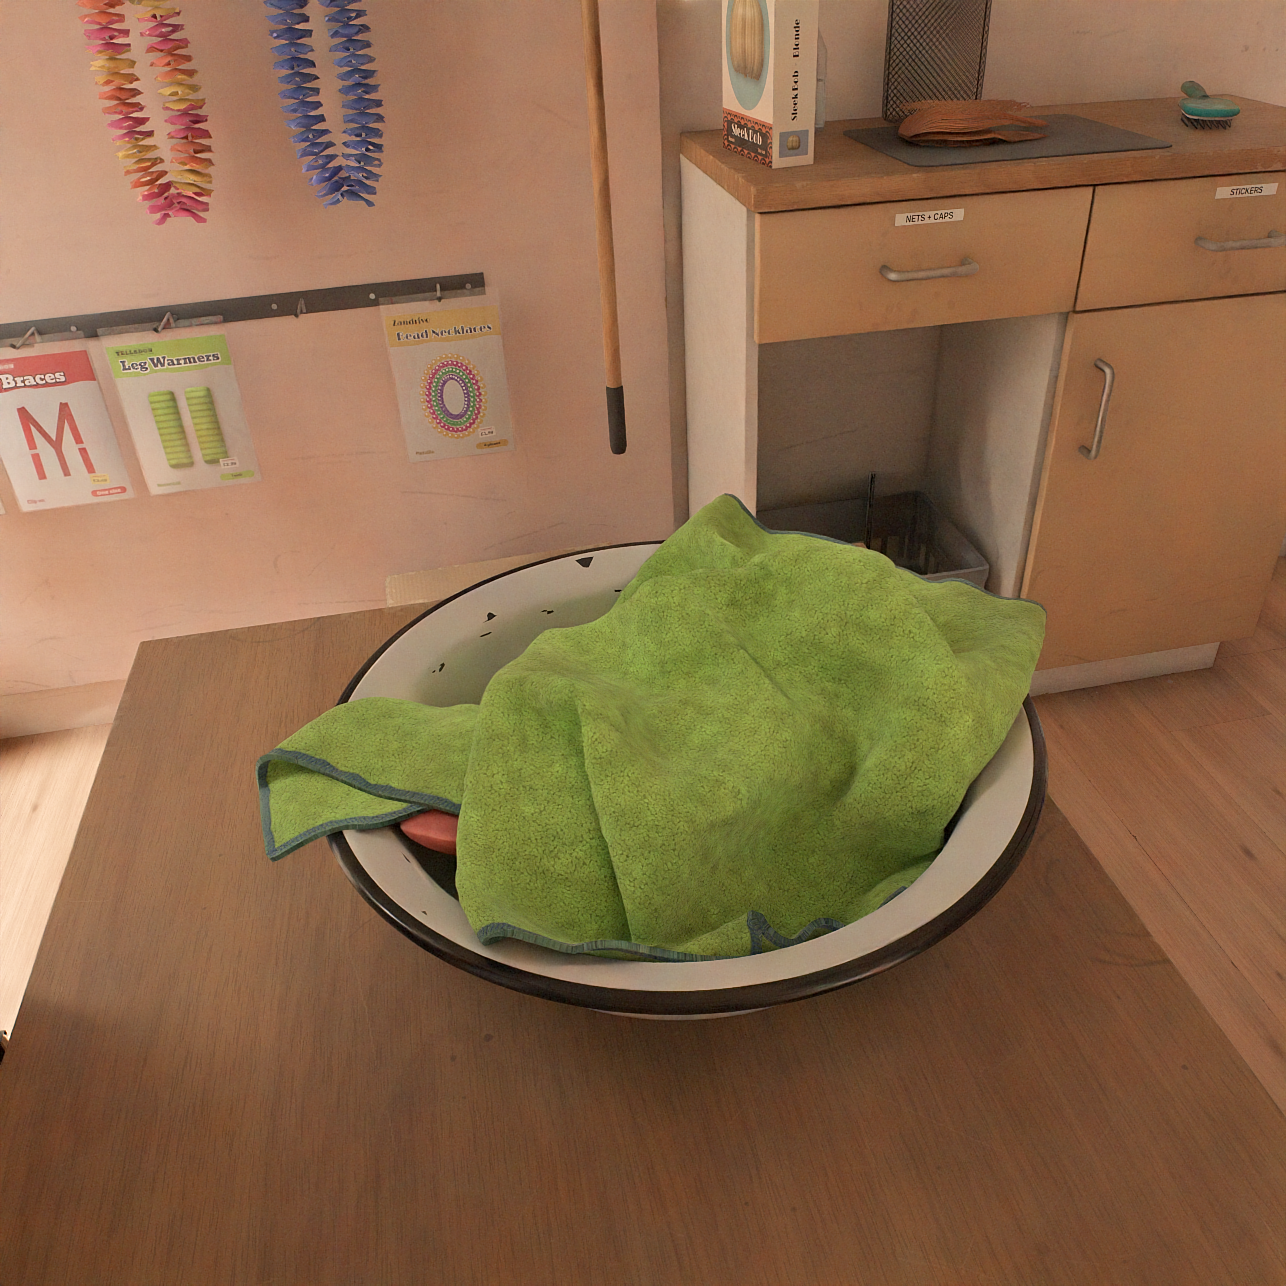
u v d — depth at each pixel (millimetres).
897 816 393
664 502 1917
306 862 467
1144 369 1524
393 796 393
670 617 424
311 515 1804
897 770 391
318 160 1435
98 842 483
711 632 418
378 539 1851
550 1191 343
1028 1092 364
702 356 1666
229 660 597
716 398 1615
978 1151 347
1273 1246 317
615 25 1492
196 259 1554
